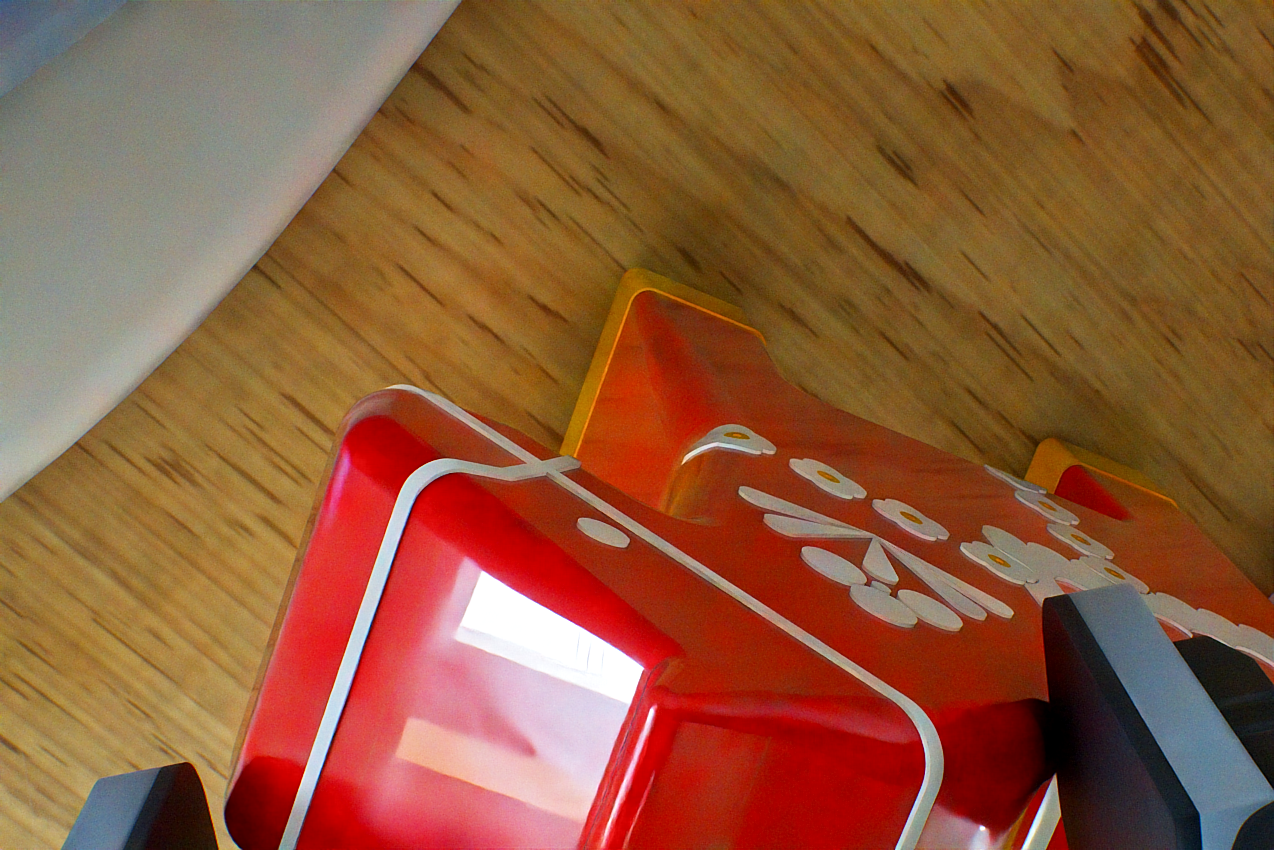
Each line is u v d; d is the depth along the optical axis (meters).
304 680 0.143
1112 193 0.251
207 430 0.238
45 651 0.242
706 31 0.235
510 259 0.238
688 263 0.243
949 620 0.156
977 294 0.251
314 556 0.143
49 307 0.201
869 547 0.166
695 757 0.119
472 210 0.236
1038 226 0.250
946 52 0.241
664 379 0.206
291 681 0.144
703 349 0.213
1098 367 0.258
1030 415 0.258
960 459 0.218
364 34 0.199
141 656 0.245
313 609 0.142
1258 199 0.255
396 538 0.137
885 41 0.239
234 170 0.201
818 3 0.236
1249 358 0.262
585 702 0.127
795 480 0.177
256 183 0.202
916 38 0.240
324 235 0.233
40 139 0.196
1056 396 0.258
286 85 0.199
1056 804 0.169
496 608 0.131
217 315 0.234
